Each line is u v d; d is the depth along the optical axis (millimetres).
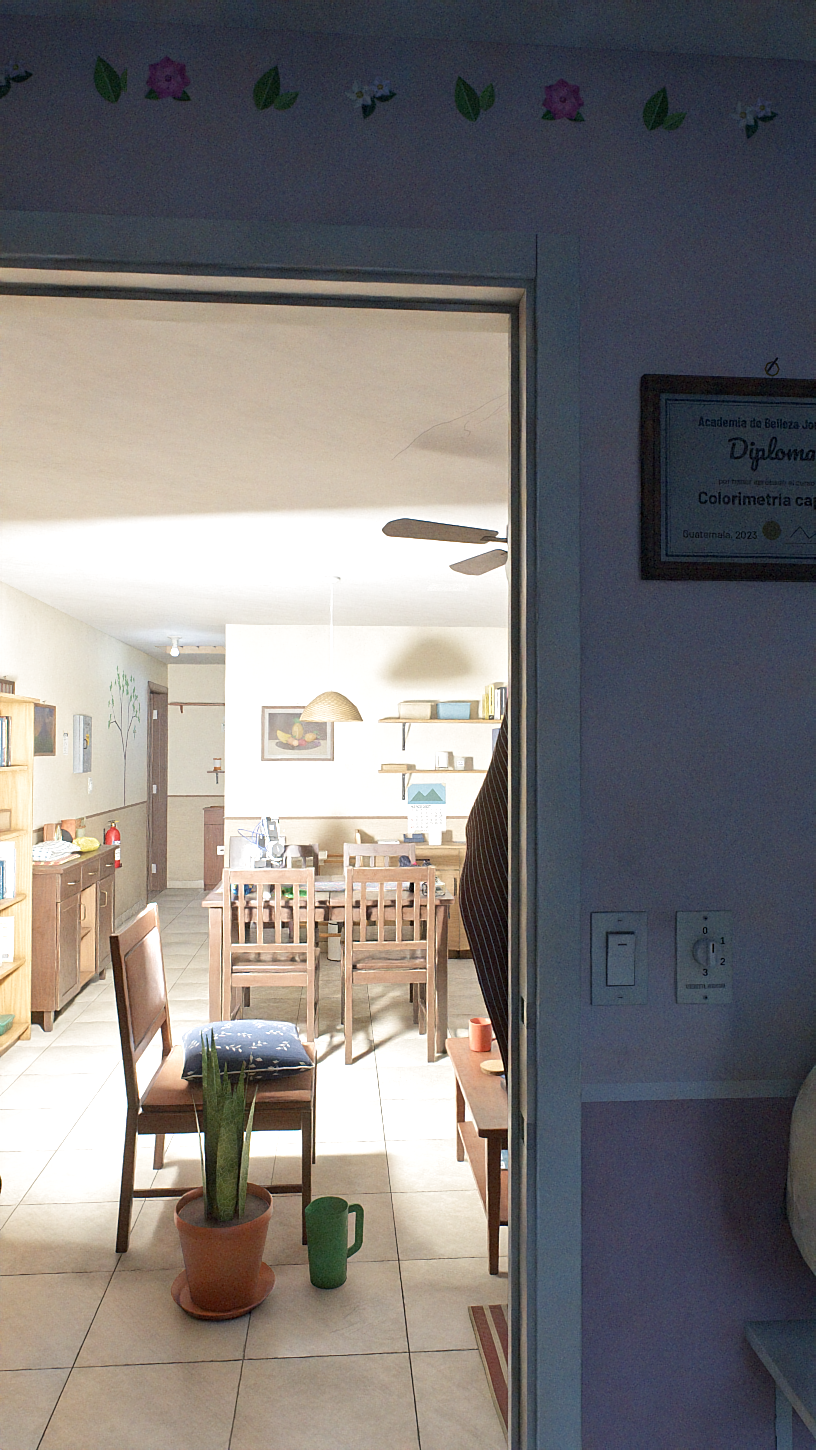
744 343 1183
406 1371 2144
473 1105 2673
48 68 1126
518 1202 1181
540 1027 1132
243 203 1140
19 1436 1938
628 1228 1147
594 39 1162
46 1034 4675
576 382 1152
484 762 6693
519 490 1197
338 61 1152
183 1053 2933
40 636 5558
